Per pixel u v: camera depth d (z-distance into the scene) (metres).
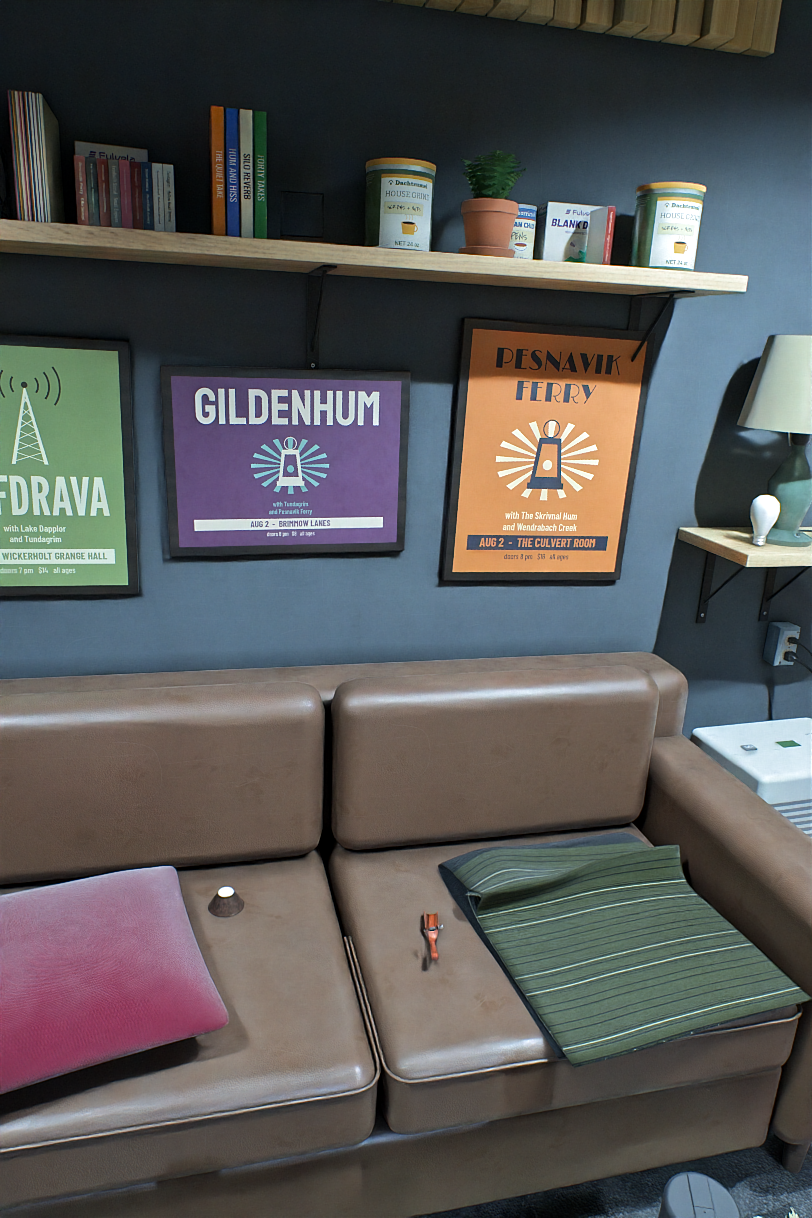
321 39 1.519
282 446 1.708
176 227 1.557
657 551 2.007
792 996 1.341
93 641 1.757
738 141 1.752
